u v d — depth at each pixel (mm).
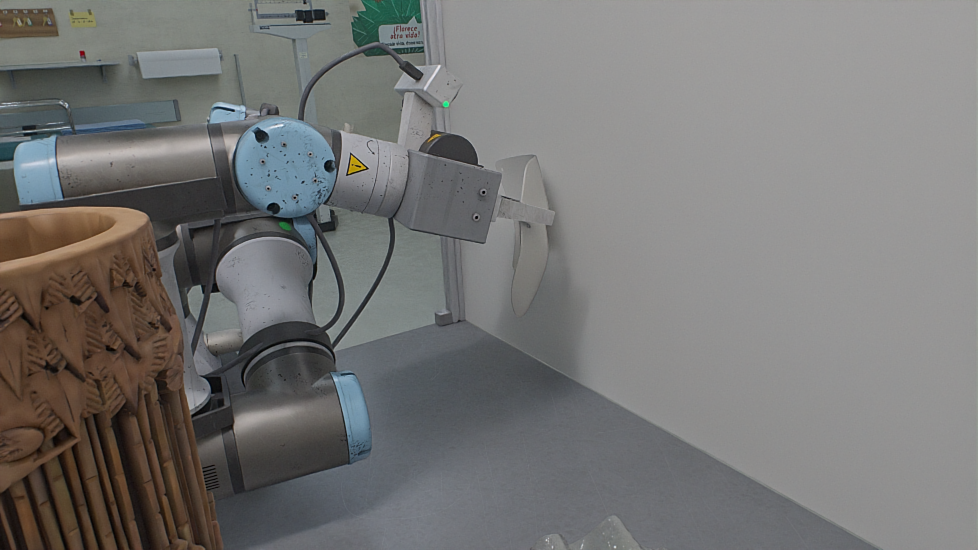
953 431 437
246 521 575
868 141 444
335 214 5292
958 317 420
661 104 585
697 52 542
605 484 592
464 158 582
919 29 405
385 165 562
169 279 462
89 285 204
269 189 431
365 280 3648
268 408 519
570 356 780
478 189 559
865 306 469
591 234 702
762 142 510
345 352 897
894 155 432
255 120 457
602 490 585
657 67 580
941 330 430
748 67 507
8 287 187
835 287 485
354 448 537
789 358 530
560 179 726
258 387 546
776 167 505
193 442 264
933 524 461
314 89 5196
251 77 4952
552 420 700
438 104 558
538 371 809
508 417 711
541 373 803
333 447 528
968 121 393
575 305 751
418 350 889
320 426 523
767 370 551
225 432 503
